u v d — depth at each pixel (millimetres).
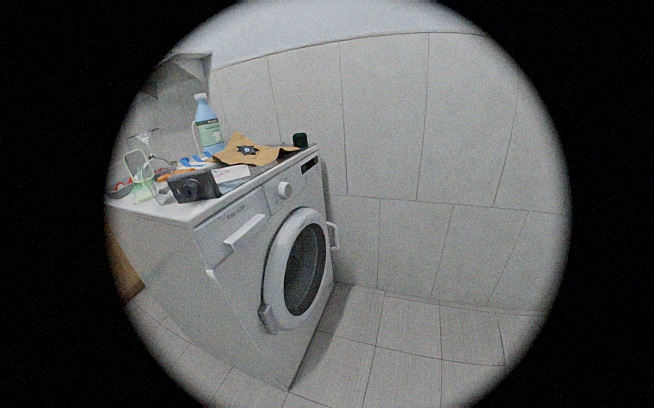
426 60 603
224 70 821
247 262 498
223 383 782
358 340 946
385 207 918
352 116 769
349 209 984
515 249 814
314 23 643
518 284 889
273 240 611
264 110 865
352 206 970
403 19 564
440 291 1061
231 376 813
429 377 767
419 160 773
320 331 1003
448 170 756
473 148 689
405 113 707
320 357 887
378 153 809
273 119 873
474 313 996
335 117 791
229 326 537
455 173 752
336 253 1159
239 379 803
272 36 703
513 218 757
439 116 676
